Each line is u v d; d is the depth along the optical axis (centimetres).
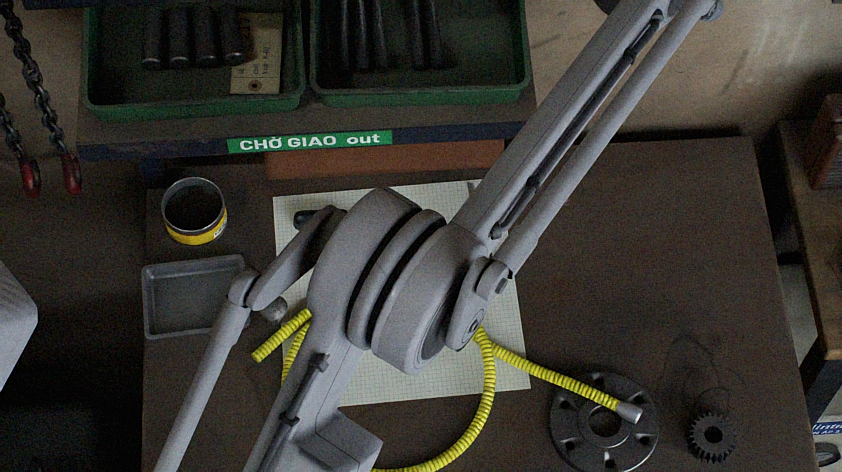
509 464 160.8
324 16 140.1
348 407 163.6
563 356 166.8
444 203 175.7
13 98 167.0
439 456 159.9
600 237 174.0
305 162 148.9
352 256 94.8
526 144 101.5
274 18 139.6
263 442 100.7
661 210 175.8
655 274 171.8
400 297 93.9
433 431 162.4
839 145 167.7
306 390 97.8
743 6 161.7
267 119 135.0
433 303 93.4
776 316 169.5
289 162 148.7
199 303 169.1
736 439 160.3
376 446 105.1
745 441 162.4
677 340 167.9
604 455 159.9
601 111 178.4
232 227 173.9
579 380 164.0
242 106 133.0
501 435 162.3
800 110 181.5
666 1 109.9
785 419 163.6
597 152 96.9
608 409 163.0
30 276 205.2
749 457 161.5
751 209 176.0
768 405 164.4
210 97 135.9
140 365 234.4
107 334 223.5
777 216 195.2
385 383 164.9
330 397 103.8
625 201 176.3
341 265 95.0
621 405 160.7
